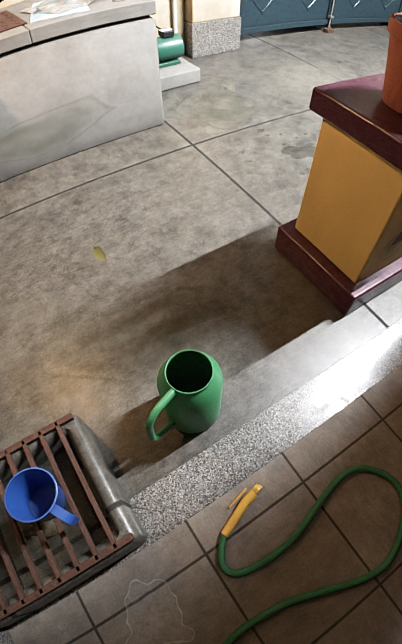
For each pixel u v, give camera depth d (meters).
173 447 0.927
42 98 1.302
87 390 0.999
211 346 1.082
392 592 0.767
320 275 1.149
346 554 0.810
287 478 0.897
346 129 0.798
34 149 1.443
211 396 0.787
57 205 1.386
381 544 0.821
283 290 1.199
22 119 1.319
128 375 1.026
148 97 1.555
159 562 0.793
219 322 1.127
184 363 0.908
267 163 1.560
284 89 1.960
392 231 0.935
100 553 0.679
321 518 0.851
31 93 1.262
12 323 1.102
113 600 0.748
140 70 1.435
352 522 0.847
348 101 0.777
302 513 0.856
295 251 1.200
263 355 1.072
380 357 1.080
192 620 0.735
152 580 0.773
